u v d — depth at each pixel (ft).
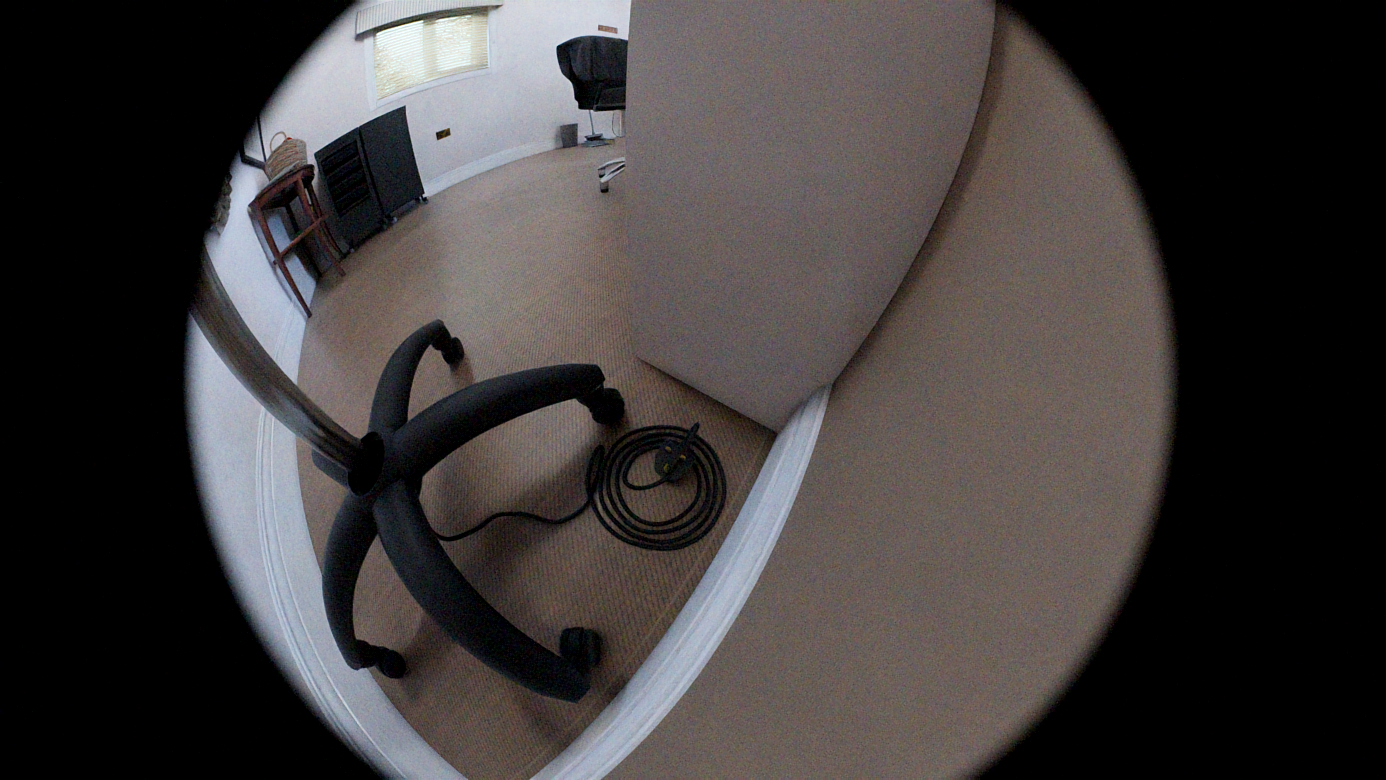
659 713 0.354
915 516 0.231
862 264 0.657
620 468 1.231
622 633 0.802
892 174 0.442
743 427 1.426
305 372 1.216
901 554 0.215
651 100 0.591
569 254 2.368
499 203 3.538
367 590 0.546
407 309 1.843
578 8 3.481
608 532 1.063
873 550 0.271
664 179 0.795
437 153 4.342
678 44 0.413
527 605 0.809
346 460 0.432
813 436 0.869
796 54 0.332
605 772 0.192
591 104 3.231
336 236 2.818
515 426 1.312
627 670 0.698
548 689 0.396
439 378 1.433
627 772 0.175
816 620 0.273
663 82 0.530
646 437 1.340
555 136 7.454
